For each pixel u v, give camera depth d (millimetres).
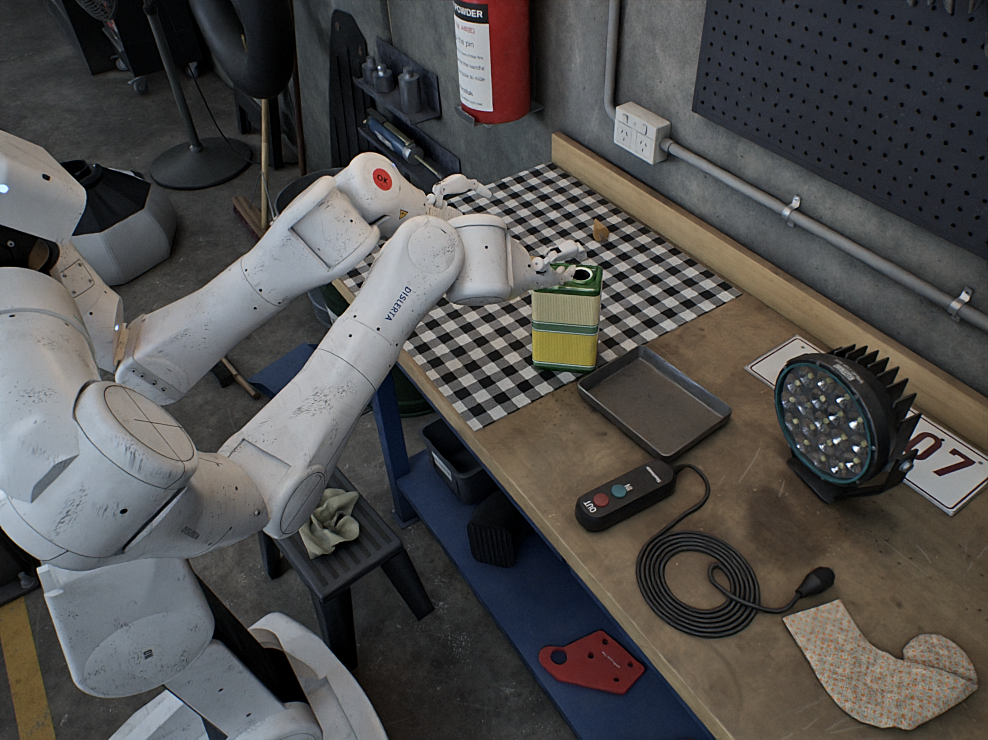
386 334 840
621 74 1530
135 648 877
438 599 2006
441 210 1047
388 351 844
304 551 1775
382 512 2212
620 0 1448
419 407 2446
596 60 1577
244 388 2567
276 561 2073
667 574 1021
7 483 505
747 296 1426
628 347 1339
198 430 2474
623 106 1521
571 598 1772
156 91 4363
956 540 1038
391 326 843
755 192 1332
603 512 1056
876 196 1135
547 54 1710
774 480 1123
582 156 1700
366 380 829
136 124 4073
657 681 1625
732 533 1062
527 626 1727
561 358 1277
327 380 810
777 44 1172
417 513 1990
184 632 908
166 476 529
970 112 973
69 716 1829
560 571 1823
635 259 1521
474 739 1751
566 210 1658
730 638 954
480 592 1793
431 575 2058
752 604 973
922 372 1179
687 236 1512
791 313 1360
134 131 4016
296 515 793
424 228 856
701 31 1314
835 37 1110
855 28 1057
